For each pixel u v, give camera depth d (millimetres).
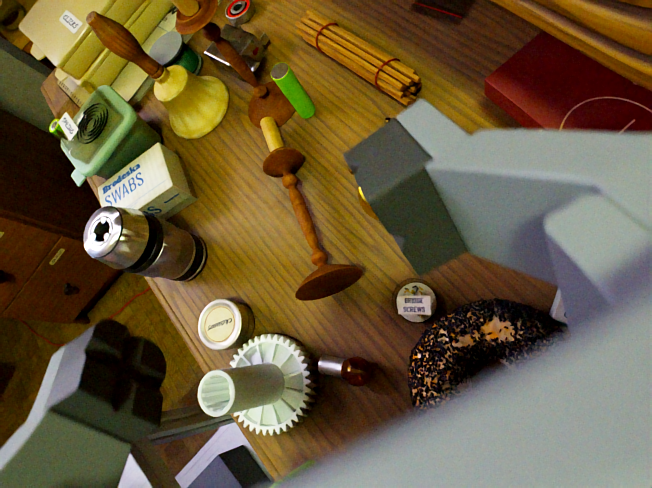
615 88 248
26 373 1401
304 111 392
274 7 459
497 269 309
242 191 410
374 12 408
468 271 316
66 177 1249
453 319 282
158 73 387
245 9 459
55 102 575
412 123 54
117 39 332
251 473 827
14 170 1014
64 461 61
